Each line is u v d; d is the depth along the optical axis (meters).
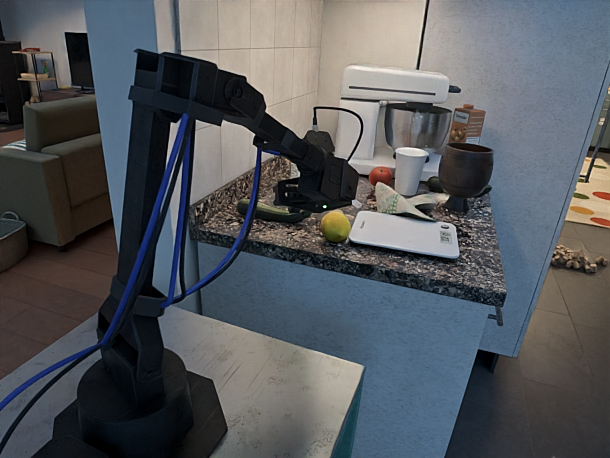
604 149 6.024
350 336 0.878
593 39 1.249
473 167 0.983
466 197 1.039
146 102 0.382
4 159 2.354
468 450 1.464
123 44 0.722
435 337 0.812
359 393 0.650
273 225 0.934
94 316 0.727
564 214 1.474
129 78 0.744
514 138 1.431
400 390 0.890
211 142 0.911
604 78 1.281
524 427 1.563
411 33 1.409
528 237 1.545
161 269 0.903
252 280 0.905
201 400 0.564
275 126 0.499
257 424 0.545
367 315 0.843
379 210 1.007
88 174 2.588
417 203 0.999
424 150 1.261
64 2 5.219
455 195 1.042
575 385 1.772
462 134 1.335
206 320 0.736
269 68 1.120
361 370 0.645
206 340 0.688
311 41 1.391
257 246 0.864
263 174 1.193
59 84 5.747
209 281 0.508
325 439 0.530
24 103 5.714
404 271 0.780
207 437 0.513
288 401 0.583
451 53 1.394
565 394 1.723
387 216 0.968
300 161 0.562
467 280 0.761
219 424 0.531
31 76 5.308
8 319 1.969
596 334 2.103
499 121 1.426
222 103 0.407
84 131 2.677
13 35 5.681
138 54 0.395
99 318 0.489
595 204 3.911
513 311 1.677
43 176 2.302
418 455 0.947
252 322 0.953
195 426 0.526
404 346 0.843
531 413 1.625
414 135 1.231
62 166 2.403
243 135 1.051
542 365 1.879
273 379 0.619
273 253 0.858
